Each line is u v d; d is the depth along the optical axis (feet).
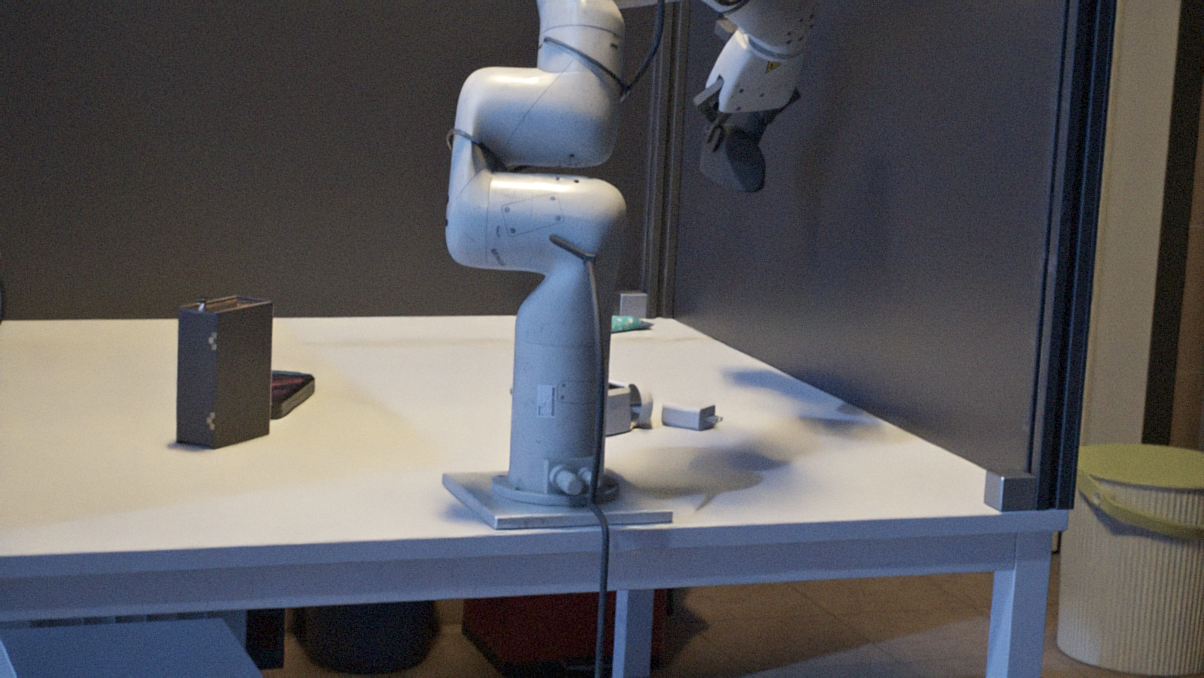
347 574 7.753
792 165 10.652
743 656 15.180
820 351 10.415
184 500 8.072
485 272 11.723
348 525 7.870
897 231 9.746
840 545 8.328
